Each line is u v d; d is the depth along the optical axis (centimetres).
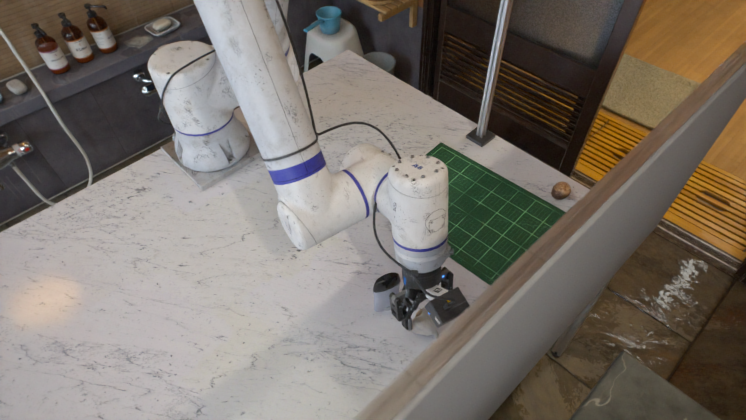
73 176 229.7
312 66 292.0
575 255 52.6
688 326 180.4
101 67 207.0
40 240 119.7
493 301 43.8
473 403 62.0
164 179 132.0
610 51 180.8
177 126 123.2
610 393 72.9
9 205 216.7
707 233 206.8
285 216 83.7
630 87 269.7
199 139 124.8
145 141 245.8
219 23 71.1
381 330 102.4
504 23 111.7
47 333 103.8
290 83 77.3
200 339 102.0
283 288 109.4
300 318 104.6
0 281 112.4
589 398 72.5
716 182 226.1
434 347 40.7
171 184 130.8
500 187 127.0
